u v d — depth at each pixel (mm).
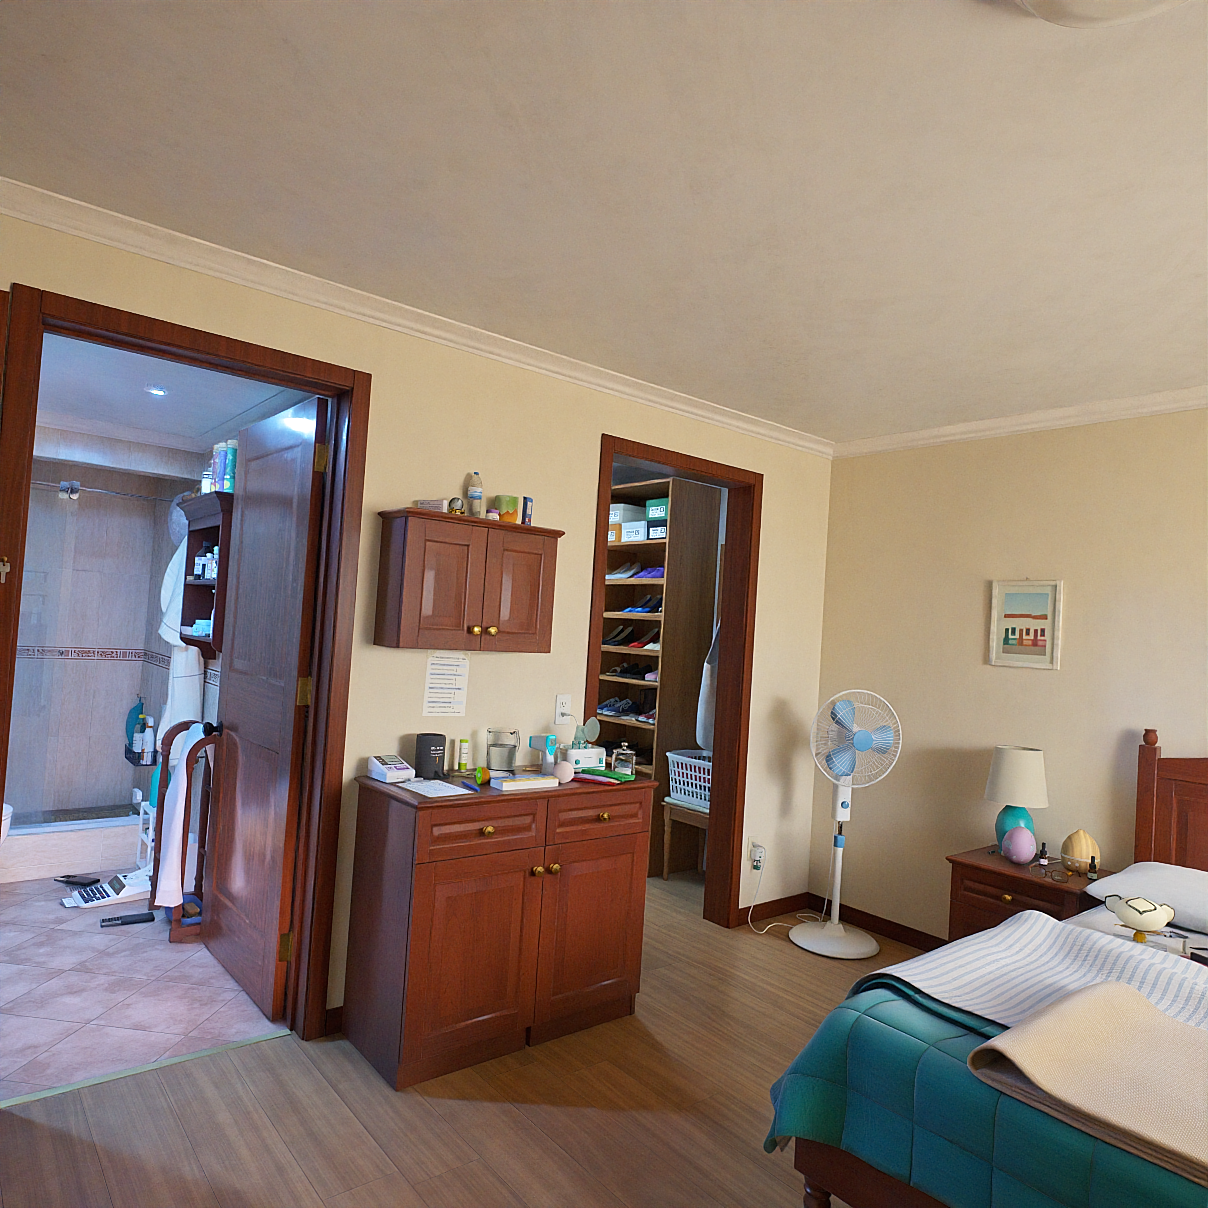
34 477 4775
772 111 1590
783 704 4052
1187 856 2920
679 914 3968
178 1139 2074
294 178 1950
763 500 3933
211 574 3501
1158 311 2383
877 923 3872
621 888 2836
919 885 3738
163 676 4690
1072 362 2838
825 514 4240
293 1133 2127
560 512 3183
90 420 3952
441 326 2813
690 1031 2807
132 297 2261
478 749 2971
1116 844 3143
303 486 2782
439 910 2402
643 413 3444
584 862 2741
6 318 1957
